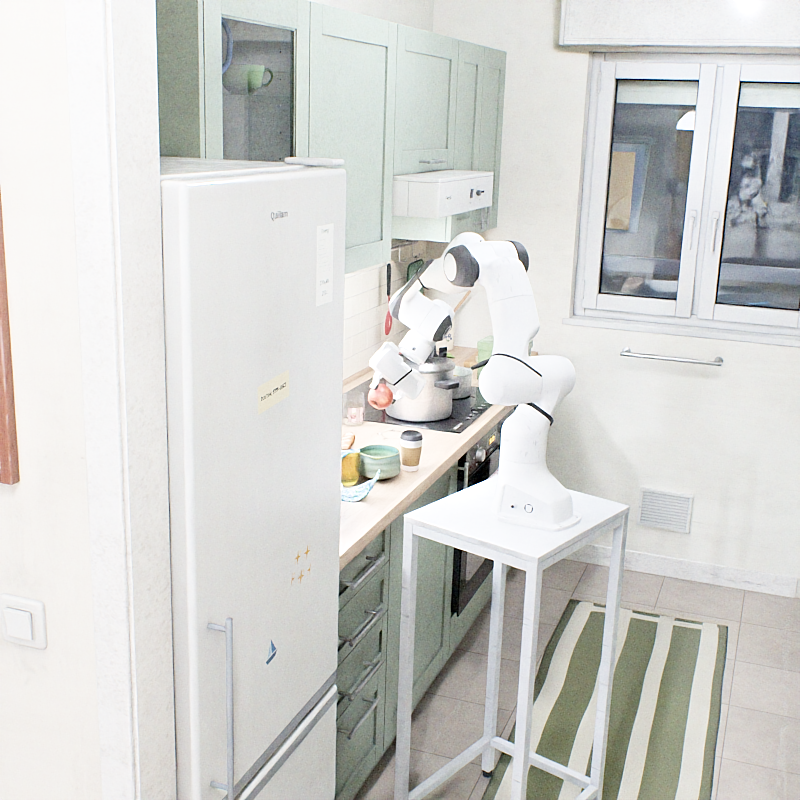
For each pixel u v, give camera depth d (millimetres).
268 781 2052
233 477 1767
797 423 4231
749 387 4262
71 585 1596
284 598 2021
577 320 4437
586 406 4514
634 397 4433
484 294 4552
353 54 2857
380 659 2883
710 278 4265
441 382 3398
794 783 3148
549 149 4312
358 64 2896
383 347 2996
